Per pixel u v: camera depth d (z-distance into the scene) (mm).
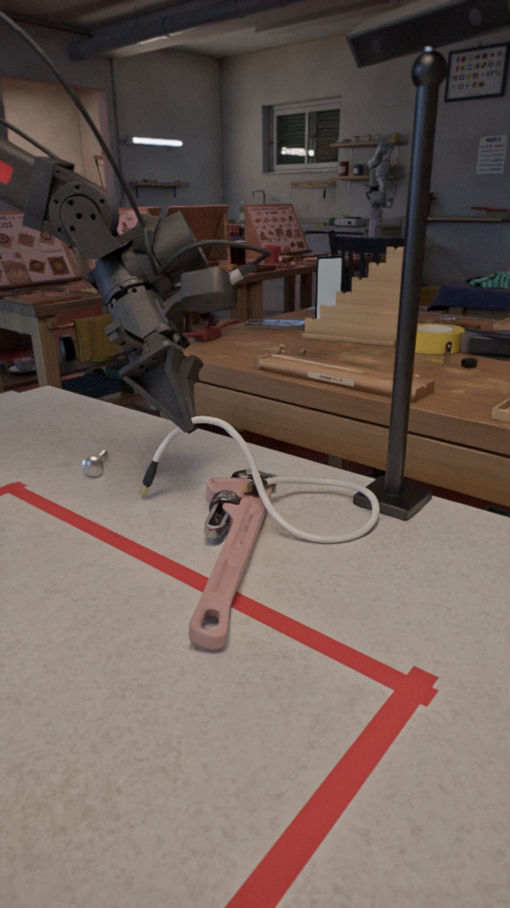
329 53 5268
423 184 504
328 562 527
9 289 2484
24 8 4362
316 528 581
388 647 427
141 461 733
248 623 452
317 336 1315
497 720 366
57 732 362
